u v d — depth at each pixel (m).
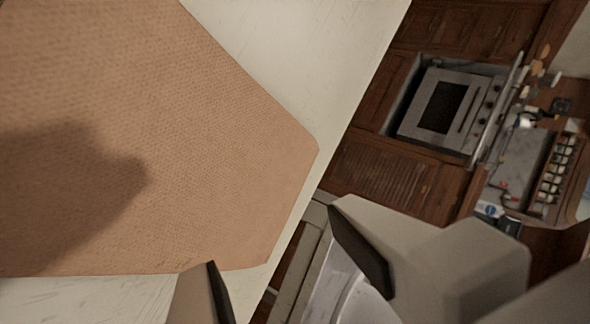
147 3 0.108
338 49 0.239
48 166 0.098
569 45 2.150
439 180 1.785
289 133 0.200
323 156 0.284
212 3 0.133
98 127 0.104
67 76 0.093
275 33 0.172
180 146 0.135
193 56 0.129
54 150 0.097
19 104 0.087
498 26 2.021
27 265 0.103
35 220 0.101
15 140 0.089
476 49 2.008
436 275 0.054
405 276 0.065
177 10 0.118
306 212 0.395
